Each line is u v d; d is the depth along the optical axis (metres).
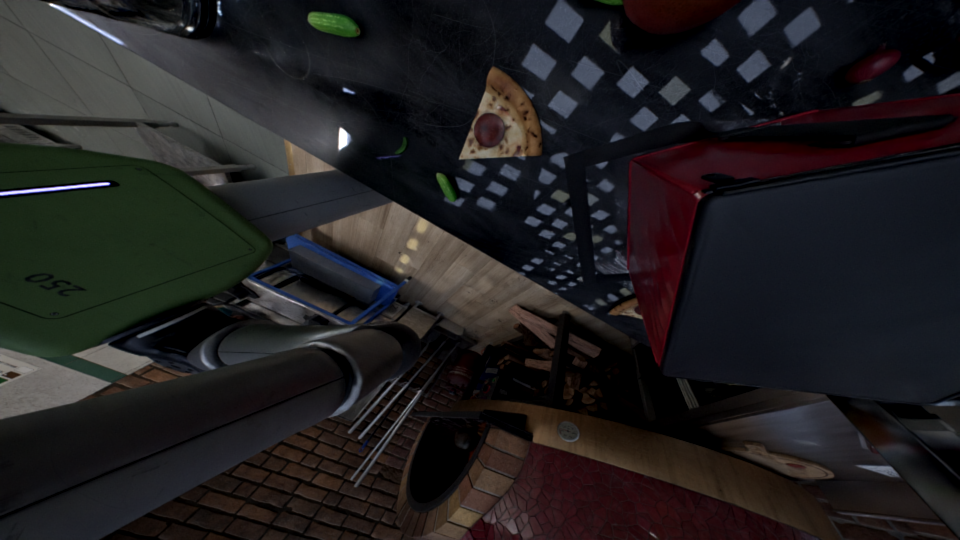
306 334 0.286
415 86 0.299
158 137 1.347
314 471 1.794
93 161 0.280
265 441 0.117
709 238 0.118
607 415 1.534
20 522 0.061
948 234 0.089
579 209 0.356
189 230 0.331
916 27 0.176
